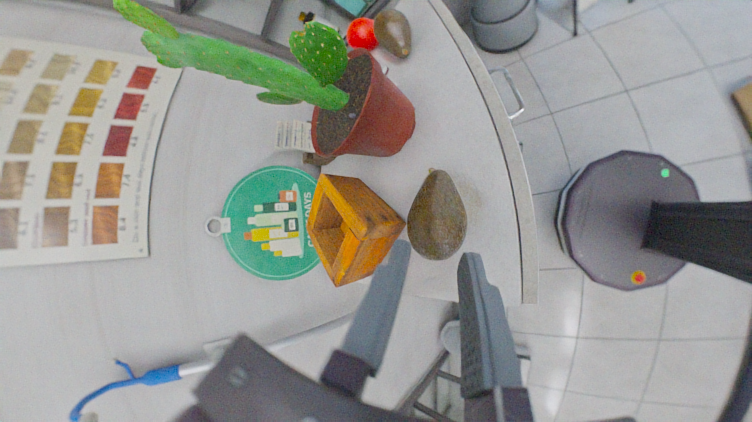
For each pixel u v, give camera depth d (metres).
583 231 0.371
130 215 0.137
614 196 0.289
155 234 0.170
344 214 0.213
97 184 0.094
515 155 0.139
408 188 0.239
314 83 0.135
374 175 0.289
